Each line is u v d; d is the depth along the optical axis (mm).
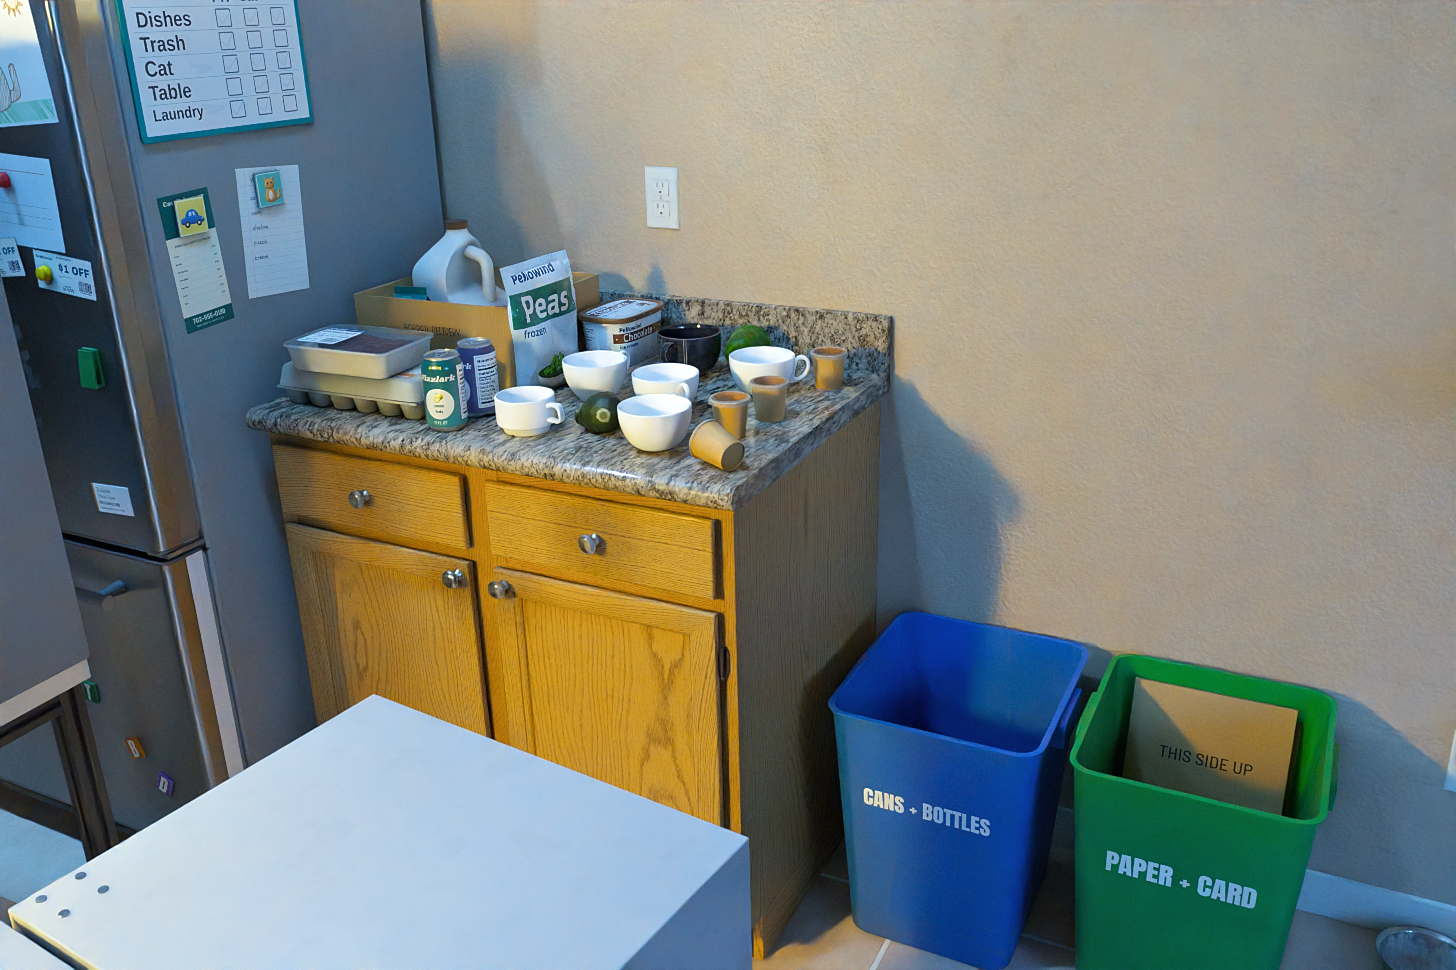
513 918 1014
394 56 2361
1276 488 2019
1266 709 2081
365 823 1136
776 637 1991
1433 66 1734
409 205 2457
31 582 1656
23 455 1621
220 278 2073
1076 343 2088
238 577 2200
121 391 1956
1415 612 1986
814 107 2157
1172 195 1943
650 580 1857
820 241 2235
